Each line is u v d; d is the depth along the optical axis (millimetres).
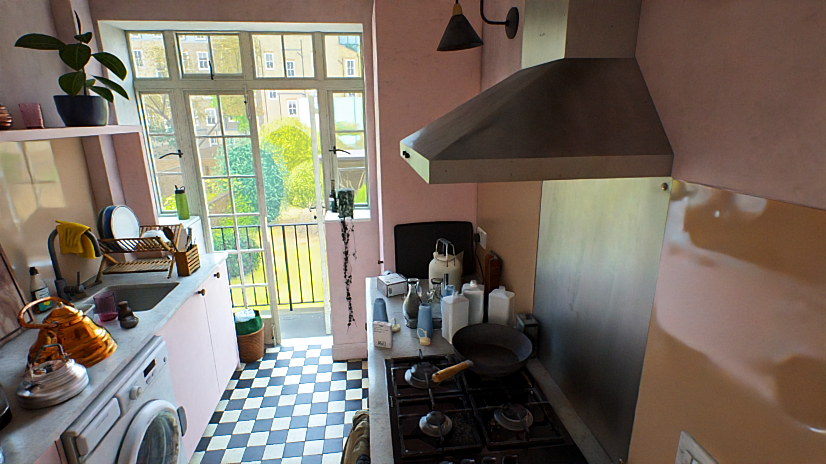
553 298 1410
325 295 3387
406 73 2086
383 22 2010
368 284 2266
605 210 1081
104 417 1416
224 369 2729
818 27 565
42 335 1509
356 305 3052
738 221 693
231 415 2575
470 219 2339
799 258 598
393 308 1982
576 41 918
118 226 2347
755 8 653
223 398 2731
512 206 1755
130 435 1545
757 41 652
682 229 817
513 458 1062
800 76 590
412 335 1738
